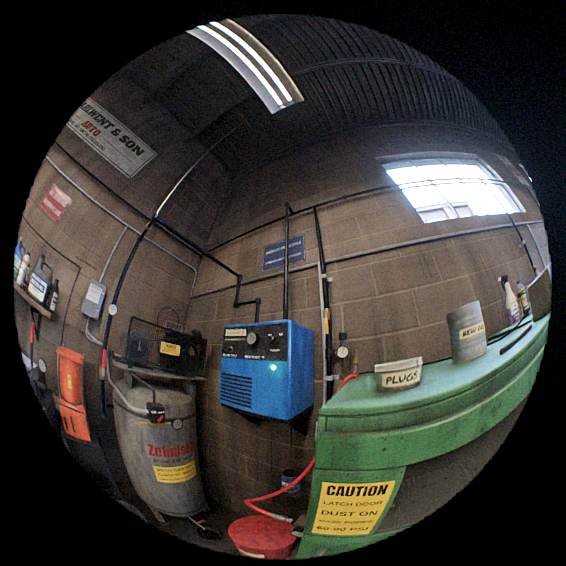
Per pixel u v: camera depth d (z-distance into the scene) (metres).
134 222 1.105
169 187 1.483
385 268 0.813
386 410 0.142
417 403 0.124
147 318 1.161
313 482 0.114
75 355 0.359
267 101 0.697
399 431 0.110
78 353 0.423
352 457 0.117
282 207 1.485
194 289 1.682
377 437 0.118
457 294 0.535
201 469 0.734
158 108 0.984
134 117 0.700
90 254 0.690
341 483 0.098
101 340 0.707
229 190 2.480
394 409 0.137
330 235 1.085
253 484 0.559
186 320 1.542
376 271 0.835
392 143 1.161
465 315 0.234
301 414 0.572
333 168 1.400
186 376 0.857
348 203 1.120
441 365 0.292
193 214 1.829
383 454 0.101
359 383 0.366
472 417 0.052
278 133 1.964
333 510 0.068
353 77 0.841
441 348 0.506
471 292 0.481
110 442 0.342
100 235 0.774
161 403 0.564
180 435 0.544
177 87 0.815
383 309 0.743
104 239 0.817
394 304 0.721
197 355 0.995
